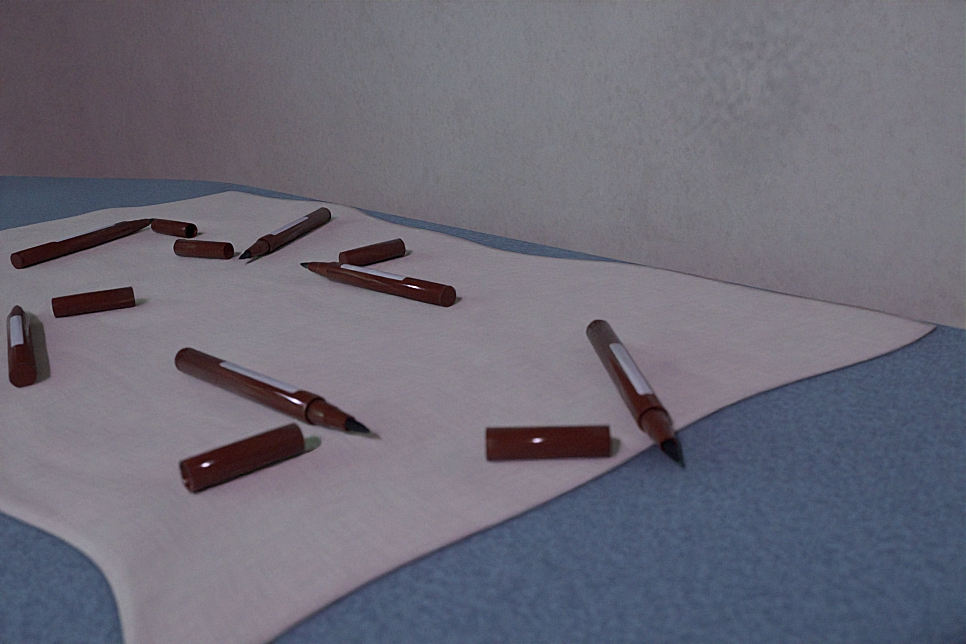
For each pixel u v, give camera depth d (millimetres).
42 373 419
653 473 296
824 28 564
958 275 542
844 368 364
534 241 806
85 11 1436
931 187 540
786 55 587
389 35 884
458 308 466
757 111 612
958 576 235
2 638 238
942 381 347
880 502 271
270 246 597
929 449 298
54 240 682
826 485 282
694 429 323
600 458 305
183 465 305
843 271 595
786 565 245
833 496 276
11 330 449
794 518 266
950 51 514
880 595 230
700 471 295
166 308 495
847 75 561
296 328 454
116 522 287
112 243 659
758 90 608
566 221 771
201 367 386
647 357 387
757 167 623
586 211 751
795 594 233
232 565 261
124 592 250
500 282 504
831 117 575
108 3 1362
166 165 1355
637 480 292
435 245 588
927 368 359
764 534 259
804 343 389
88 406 378
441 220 897
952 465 288
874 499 272
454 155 858
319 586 248
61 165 1542
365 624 233
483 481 296
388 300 487
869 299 587
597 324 396
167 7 1221
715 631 222
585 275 504
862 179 570
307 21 983
